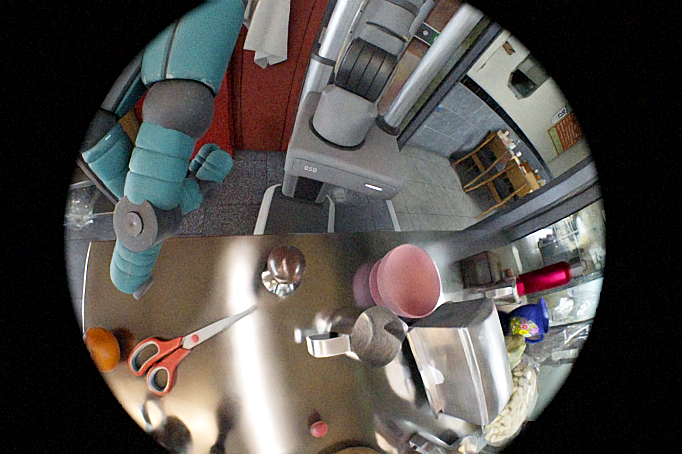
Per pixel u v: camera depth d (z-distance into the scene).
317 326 0.259
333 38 0.321
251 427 0.171
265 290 0.254
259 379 0.204
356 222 1.381
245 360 0.209
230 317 0.217
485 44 0.531
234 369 0.199
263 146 1.305
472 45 0.568
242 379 0.197
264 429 0.175
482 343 0.184
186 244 0.235
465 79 1.262
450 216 1.865
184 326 0.196
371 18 0.186
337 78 0.274
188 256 0.230
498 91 1.326
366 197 1.514
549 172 2.631
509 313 0.419
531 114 1.528
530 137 1.965
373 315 0.278
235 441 0.153
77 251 0.570
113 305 0.158
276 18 0.445
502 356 0.183
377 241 0.353
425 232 0.412
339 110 0.322
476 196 2.348
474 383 0.177
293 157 0.362
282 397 0.204
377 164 0.412
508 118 1.671
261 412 0.186
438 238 0.421
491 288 0.427
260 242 0.277
